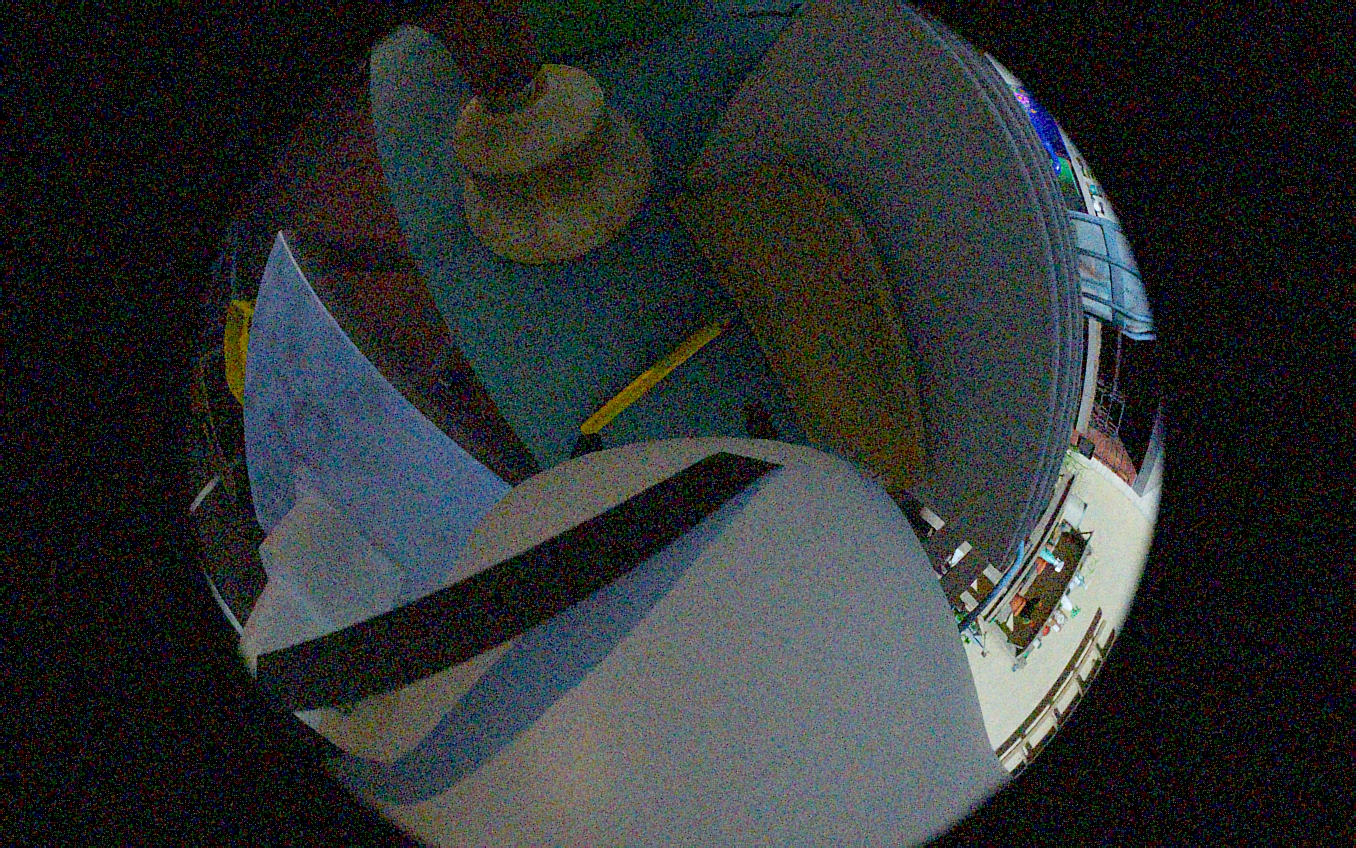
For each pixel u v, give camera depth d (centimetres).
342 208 39.6
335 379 9.8
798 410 14.5
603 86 7.2
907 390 5.6
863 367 6.9
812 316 7.7
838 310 6.4
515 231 8.5
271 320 6.1
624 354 12.6
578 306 11.5
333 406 10.3
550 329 11.6
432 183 7.6
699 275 11.8
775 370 13.6
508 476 14.9
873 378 6.8
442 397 14.6
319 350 8.8
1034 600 54.4
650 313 12.1
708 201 7.8
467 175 7.5
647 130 8.7
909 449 6.8
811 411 13.0
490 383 12.0
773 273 8.0
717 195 7.1
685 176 9.3
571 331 11.8
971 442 5.1
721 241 9.4
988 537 5.3
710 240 10.1
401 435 12.1
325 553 9.5
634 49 6.2
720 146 6.2
